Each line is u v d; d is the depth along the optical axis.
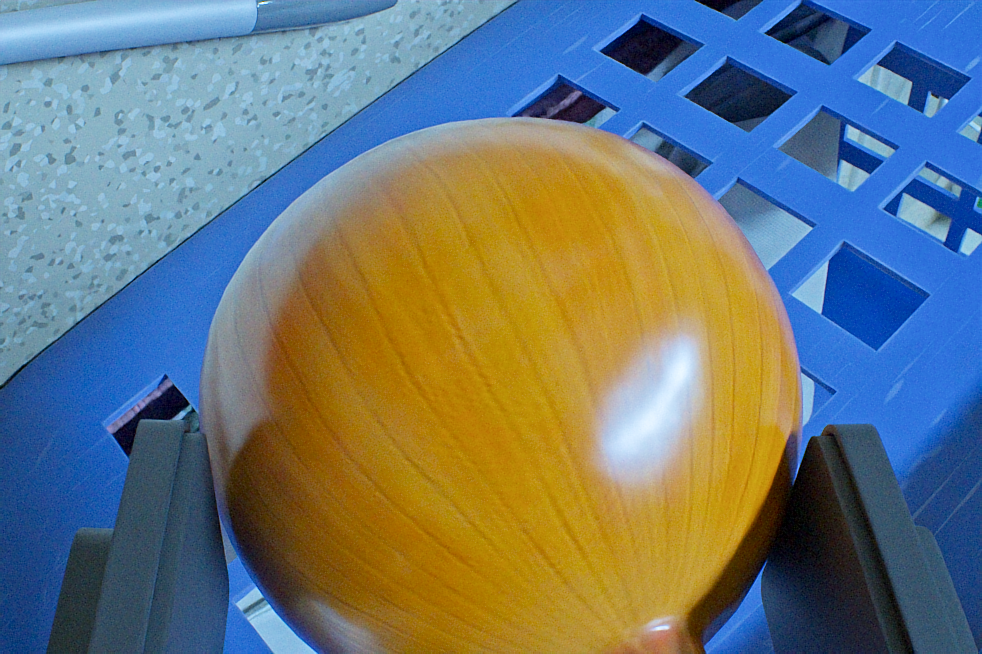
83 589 0.113
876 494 0.119
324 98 0.322
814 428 0.233
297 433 0.119
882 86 0.599
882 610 0.108
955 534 0.210
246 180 0.321
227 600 0.140
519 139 0.130
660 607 0.119
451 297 0.116
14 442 0.284
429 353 0.114
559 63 0.325
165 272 0.309
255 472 0.124
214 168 0.309
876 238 0.260
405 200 0.124
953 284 0.246
